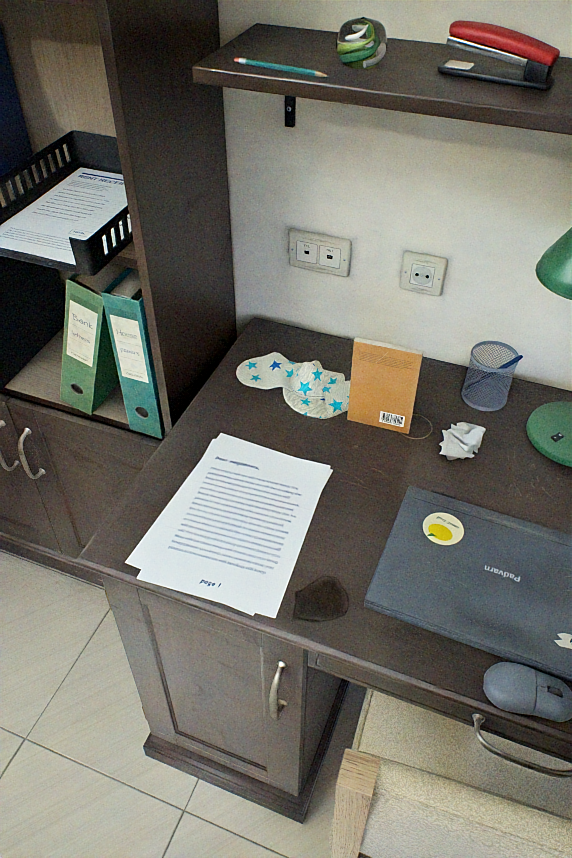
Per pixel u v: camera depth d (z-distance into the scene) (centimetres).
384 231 125.2
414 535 103.2
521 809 63.6
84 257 104.3
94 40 119.1
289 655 102.1
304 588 99.6
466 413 125.6
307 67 94.3
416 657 92.0
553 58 85.1
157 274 112.4
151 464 117.0
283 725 119.8
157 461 117.5
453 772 106.5
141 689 134.4
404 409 118.4
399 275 129.9
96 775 152.8
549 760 107.8
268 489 112.7
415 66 94.4
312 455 118.4
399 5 100.9
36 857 141.6
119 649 174.2
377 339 141.4
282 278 140.4
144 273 109.9
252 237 136.6
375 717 113.2
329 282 136.7
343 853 90.8
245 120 121.3
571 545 101.8
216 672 117.4
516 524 104.6
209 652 113.3
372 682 98.0
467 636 91.6
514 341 129.8
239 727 129.8
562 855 61.6
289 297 142.8
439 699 94.1
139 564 102.6
